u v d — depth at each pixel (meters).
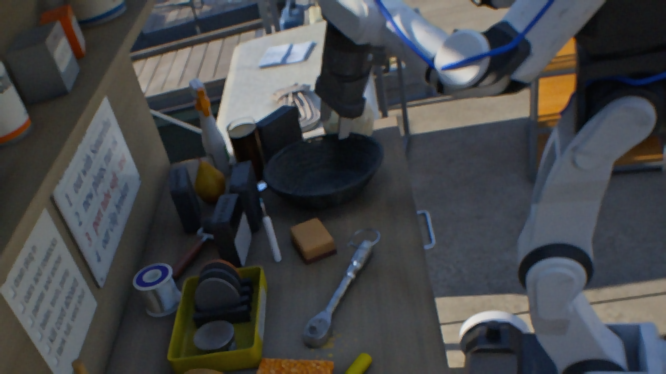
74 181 1.149
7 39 1.015
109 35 1.055
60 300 1.058
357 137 1.429
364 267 1.191
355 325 1.088
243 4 5.580
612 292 2.139
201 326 1.178
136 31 1.064
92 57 0.992
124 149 1.398
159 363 1.152
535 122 2.511
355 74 1.161
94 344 1.154
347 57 1.135
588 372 1.536
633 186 2.494
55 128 0.814
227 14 5.421
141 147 1.525
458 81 0.934
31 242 0.998
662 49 1.056
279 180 1.426
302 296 1.179
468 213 2.649
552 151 1.320
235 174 1.345
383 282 1.147
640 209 2.390
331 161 1.465
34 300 0.983
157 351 1.178
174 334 1.132
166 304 1.240
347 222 1.309
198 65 4.782
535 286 1.386
